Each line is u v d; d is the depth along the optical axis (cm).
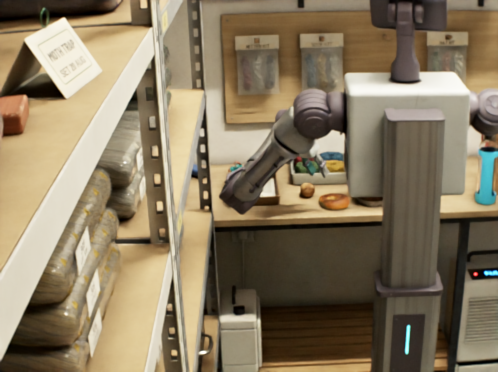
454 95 182.6
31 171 63.6
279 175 284.7
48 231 58.3
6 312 47.5
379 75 196.7
